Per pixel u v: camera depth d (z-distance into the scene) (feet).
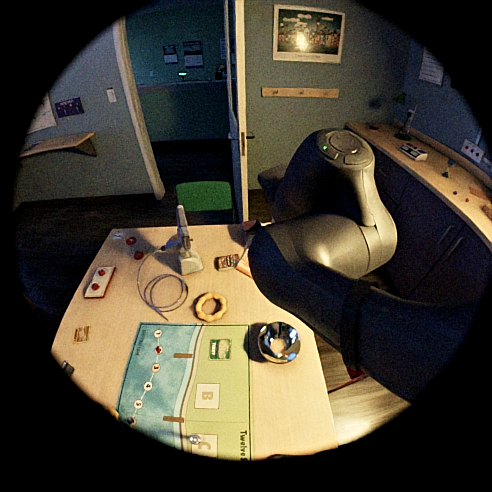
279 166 1.262
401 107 6.465
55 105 5.742
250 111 6.626
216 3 12.756
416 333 0.311
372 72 5.981
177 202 4.560
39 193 7.813
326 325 0.485
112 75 5.571
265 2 4.750
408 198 4.467
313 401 1.687
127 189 8.107
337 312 0.444
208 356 1.994
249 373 1.878
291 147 7.482
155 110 11.717
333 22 5.063
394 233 0.746
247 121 6.821
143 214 7.748
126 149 7.088
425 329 0.308
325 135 0.736
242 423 1.556
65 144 5.685
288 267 0.591
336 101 6.544
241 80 3.474
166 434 1.437
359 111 6.768
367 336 0.381
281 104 6.541
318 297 0.491
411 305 0.360
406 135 5.756
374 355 0.374
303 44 5.442
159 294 2.533
